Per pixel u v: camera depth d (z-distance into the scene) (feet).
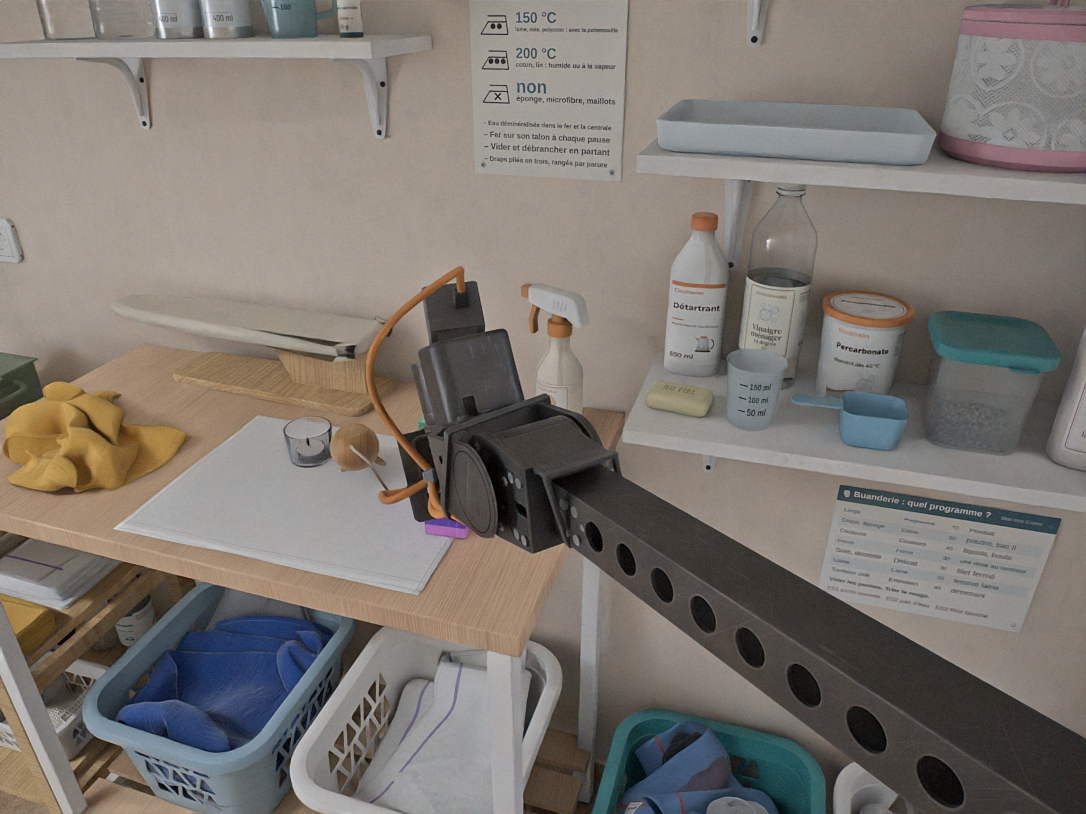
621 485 1.332
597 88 3.345
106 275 4.663
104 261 4.620
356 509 3.202
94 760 5.467
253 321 4.028
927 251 3.234
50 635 4.606
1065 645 3.816
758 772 4.584
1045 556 3.642
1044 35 2.254
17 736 4.387
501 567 2.888
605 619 4.645
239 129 3.961
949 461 2.900
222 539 3.022
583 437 1.438
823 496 3.867
